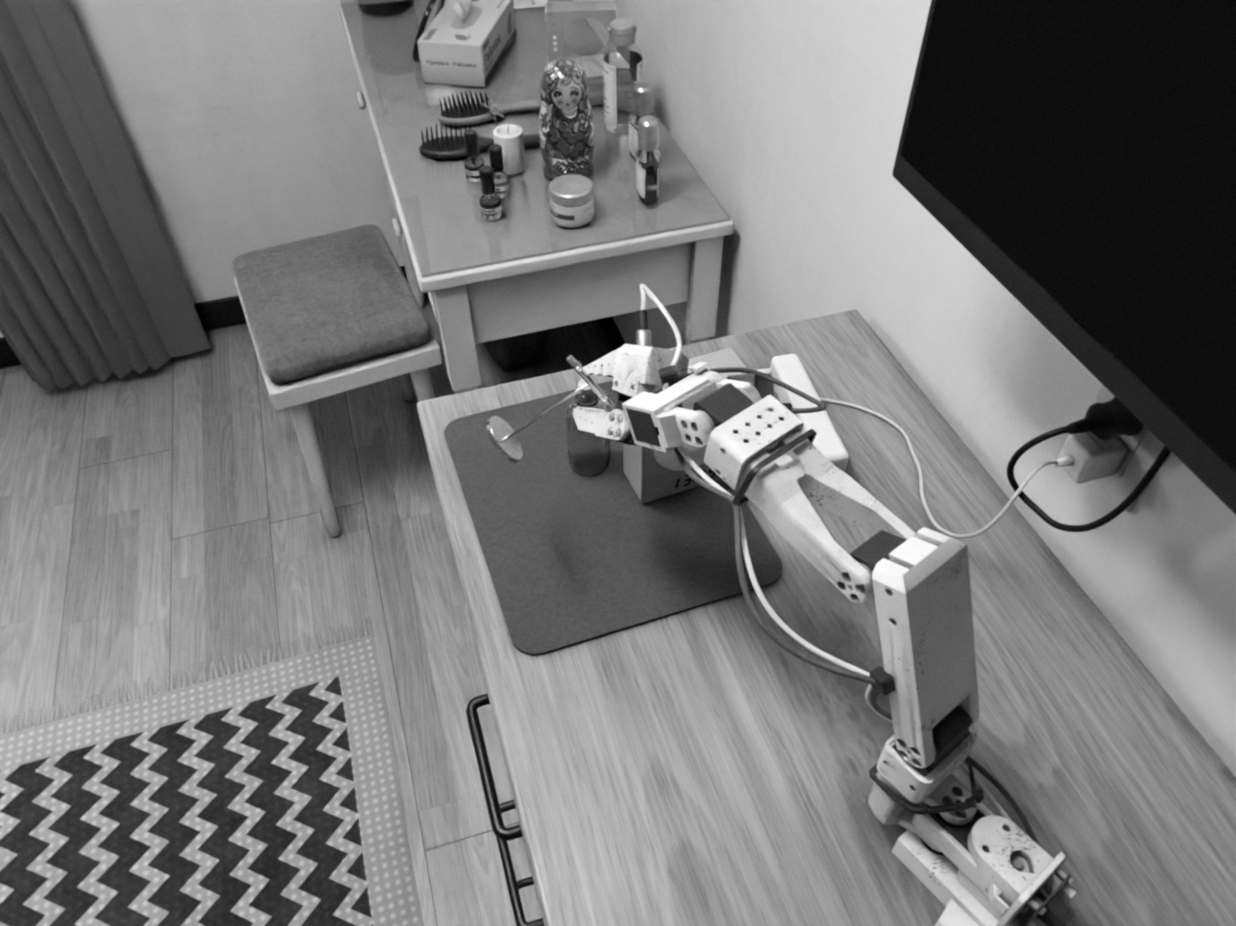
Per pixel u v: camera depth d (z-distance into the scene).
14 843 1.502
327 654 1.730
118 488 2.023
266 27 1.957
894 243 0.992
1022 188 0.582
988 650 0.760
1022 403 0.848
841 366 1.000
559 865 0.648
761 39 1.183
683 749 0.705
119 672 1.714
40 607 1.814
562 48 1.648
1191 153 0.462
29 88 1.758
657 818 0.669
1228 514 0.660
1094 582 0.810
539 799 0.680
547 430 0.935
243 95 2.035
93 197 1.952
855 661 0.754
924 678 0.530
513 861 1.472
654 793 0.682
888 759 0.586
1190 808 0.670
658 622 0.782
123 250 2.057
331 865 1.469
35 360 2.137
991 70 0.586
